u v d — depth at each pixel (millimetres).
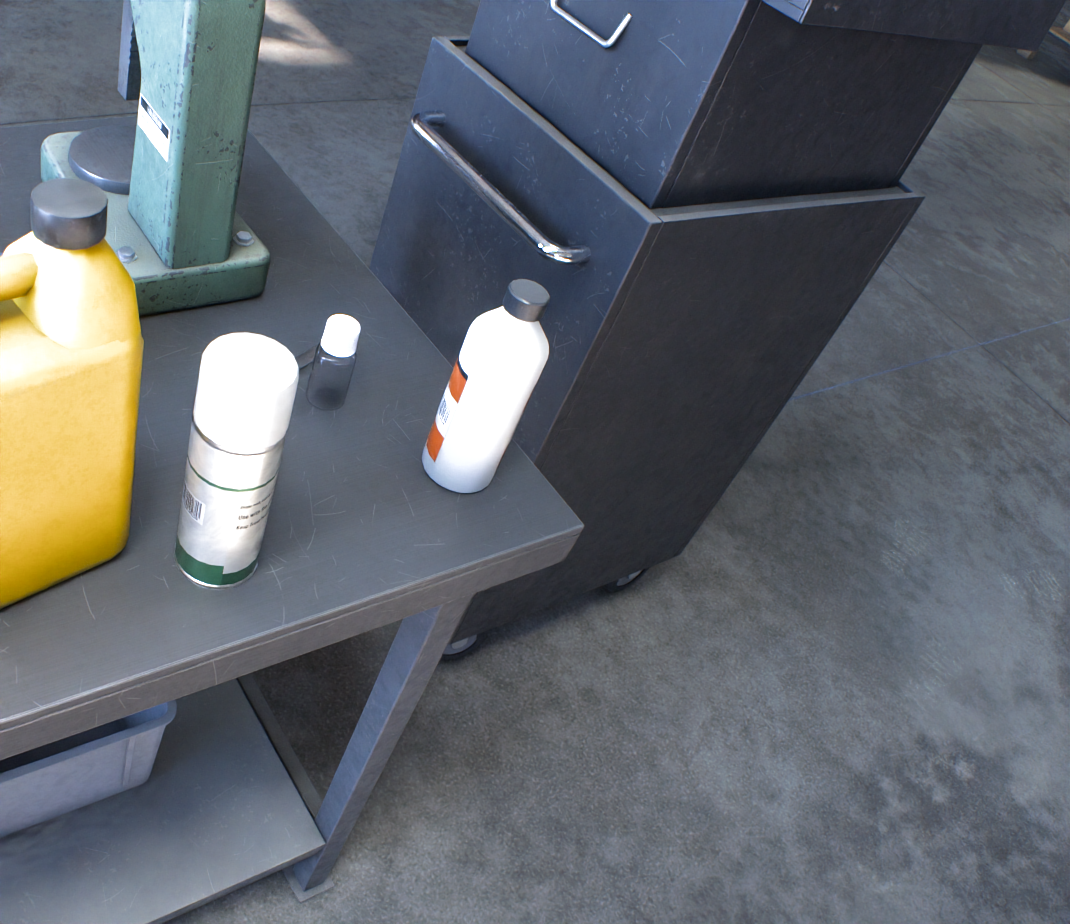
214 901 1490
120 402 617
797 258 1308
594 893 1633
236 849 1345
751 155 1134
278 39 3582
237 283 959
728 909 1663
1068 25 6602
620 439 1452
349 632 801
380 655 1858
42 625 693
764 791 1842
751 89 1039
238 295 972
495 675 1885
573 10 1126
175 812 1360
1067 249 4187
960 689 2140
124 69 926
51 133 1121
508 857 1644
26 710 648
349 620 784
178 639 711
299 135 3109
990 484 2716
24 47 3143
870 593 2281
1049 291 3787
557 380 1283
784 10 898
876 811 1867
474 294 1382
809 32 1011
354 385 936
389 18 3964
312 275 1040
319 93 3344
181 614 725
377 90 3461
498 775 1743
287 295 1007
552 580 1739
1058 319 3625
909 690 2102
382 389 941
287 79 3366
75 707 672
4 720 641
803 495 2466
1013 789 1981
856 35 1054
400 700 1094
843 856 1783
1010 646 2277
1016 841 1891
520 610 1770
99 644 694
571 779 1770
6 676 661
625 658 1983
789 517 2395
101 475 657
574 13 1126
